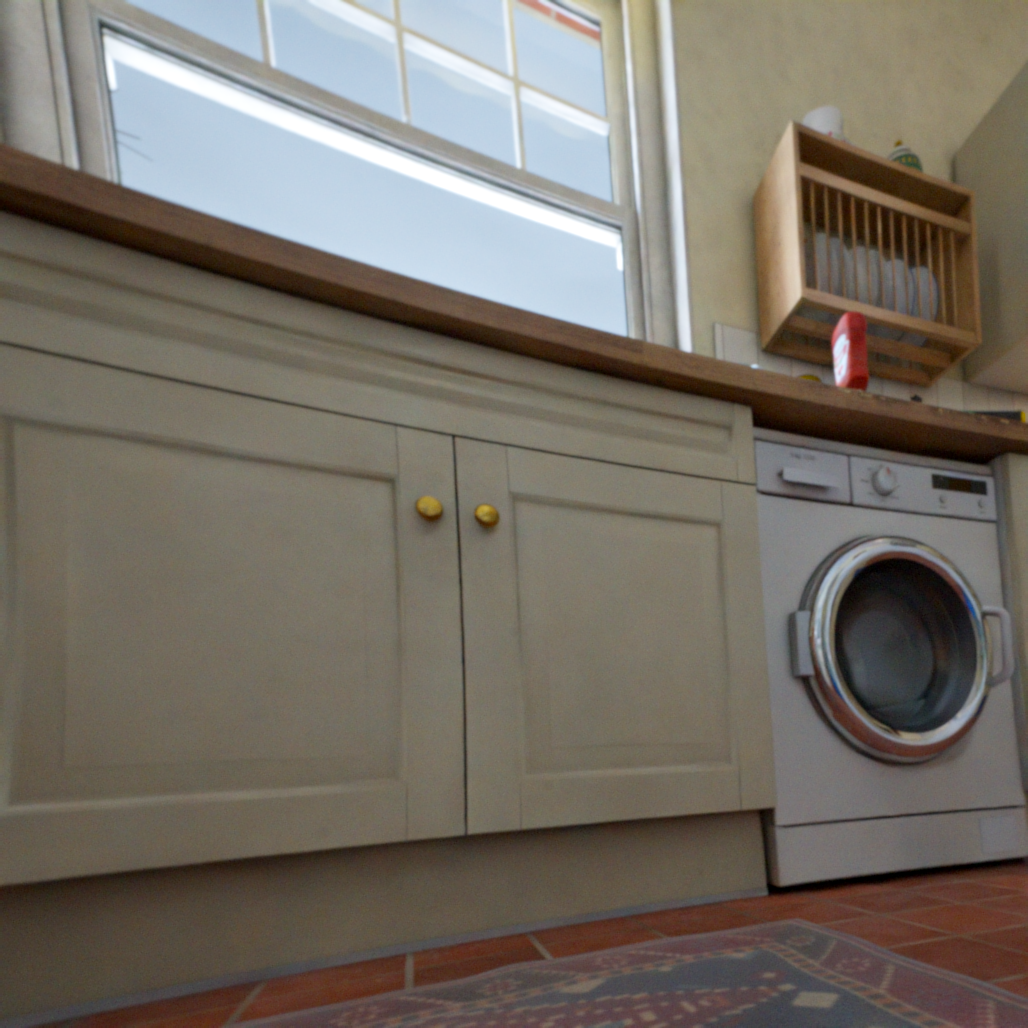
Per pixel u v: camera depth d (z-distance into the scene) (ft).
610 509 3.608
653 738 3.545
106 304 2.875
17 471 2.722
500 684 3.256
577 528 3.518
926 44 7.722
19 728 2.630
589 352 3.523
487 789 3.176
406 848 3.207
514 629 3.316
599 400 3.662
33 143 4.773
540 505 3.472
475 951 3.046
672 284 6.515
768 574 4.083
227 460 2.967
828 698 4.014
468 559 3.269
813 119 6.384
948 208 6.810
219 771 2.809
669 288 6.503
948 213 6.864
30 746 2.630
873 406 4.263
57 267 2.845
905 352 6.625
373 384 3.227
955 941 2.667
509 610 3.317
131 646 2.750
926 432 4.538
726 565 3.850
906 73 7.569
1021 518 4.876
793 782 3.980
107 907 2.804
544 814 3.268
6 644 2.632
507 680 3.272
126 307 2.897
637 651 3.567
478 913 3.298
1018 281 6.909
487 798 3.172
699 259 6.285
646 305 6.392
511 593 3.331
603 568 3.546
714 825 3.854
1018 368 7.348
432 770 3.093
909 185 6.528
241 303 3.046
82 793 2.665
